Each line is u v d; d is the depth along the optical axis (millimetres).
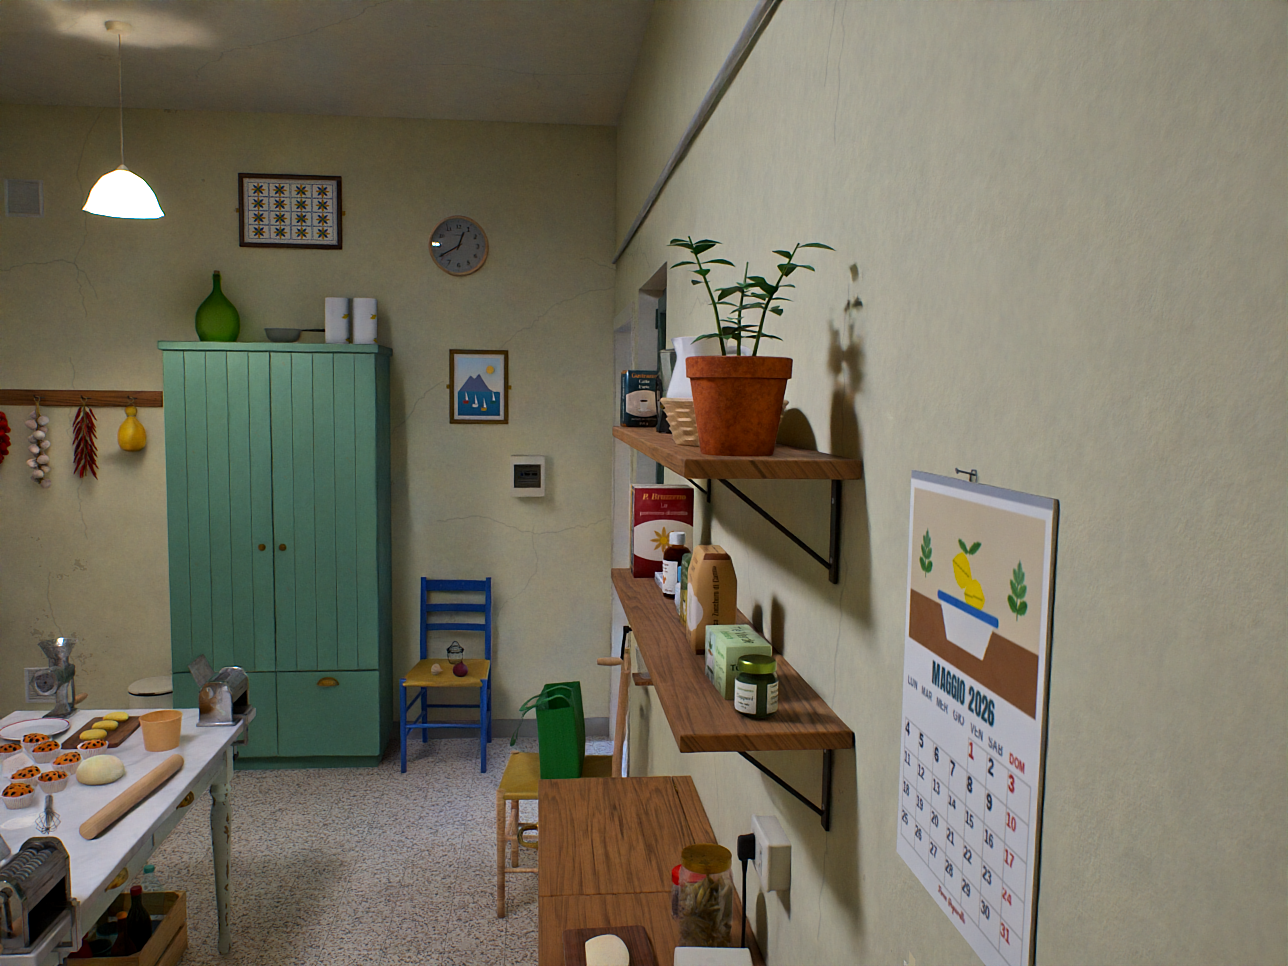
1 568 5092
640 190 4000
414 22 3770
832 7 1386
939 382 1013
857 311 1274
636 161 4168
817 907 1444
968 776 929
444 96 4718
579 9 3623
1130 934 681
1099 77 723
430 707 5304
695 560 1670
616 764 3528
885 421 1170
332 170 5081
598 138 5200
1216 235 598
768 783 1753
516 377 5269
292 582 4795
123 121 4959
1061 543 775
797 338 1569
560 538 5369
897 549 1130
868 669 1227
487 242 5147
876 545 1200
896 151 1136
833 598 1373
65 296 5005
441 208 5152
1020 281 843
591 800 2451
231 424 4700
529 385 5279
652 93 3589
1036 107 816
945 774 982
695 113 2413
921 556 1047
